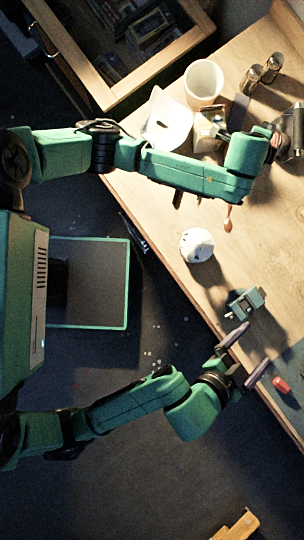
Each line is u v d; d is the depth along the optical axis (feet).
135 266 6.404
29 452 2.176
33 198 6.415
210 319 3.577
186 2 3.985
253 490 6.376
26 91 6.426
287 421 3.570
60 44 3.985
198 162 2.406
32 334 2.078
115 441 6.386
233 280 3.579
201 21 3.984
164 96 3.528
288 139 3.407
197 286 3.579
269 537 6.370
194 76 3.412
